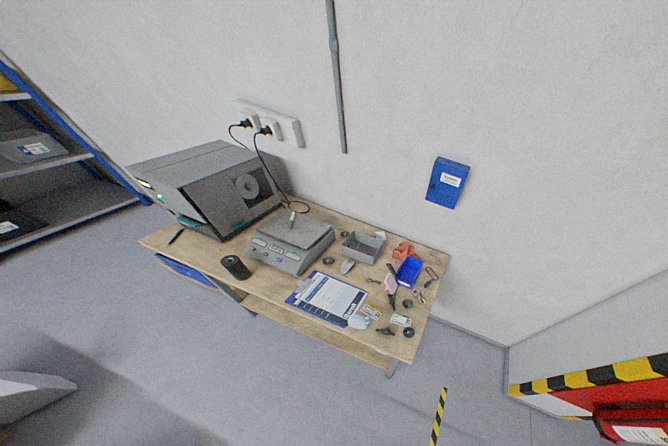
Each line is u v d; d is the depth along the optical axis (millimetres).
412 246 1182
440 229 1135
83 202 1944
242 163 925
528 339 1609
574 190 772
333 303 892
